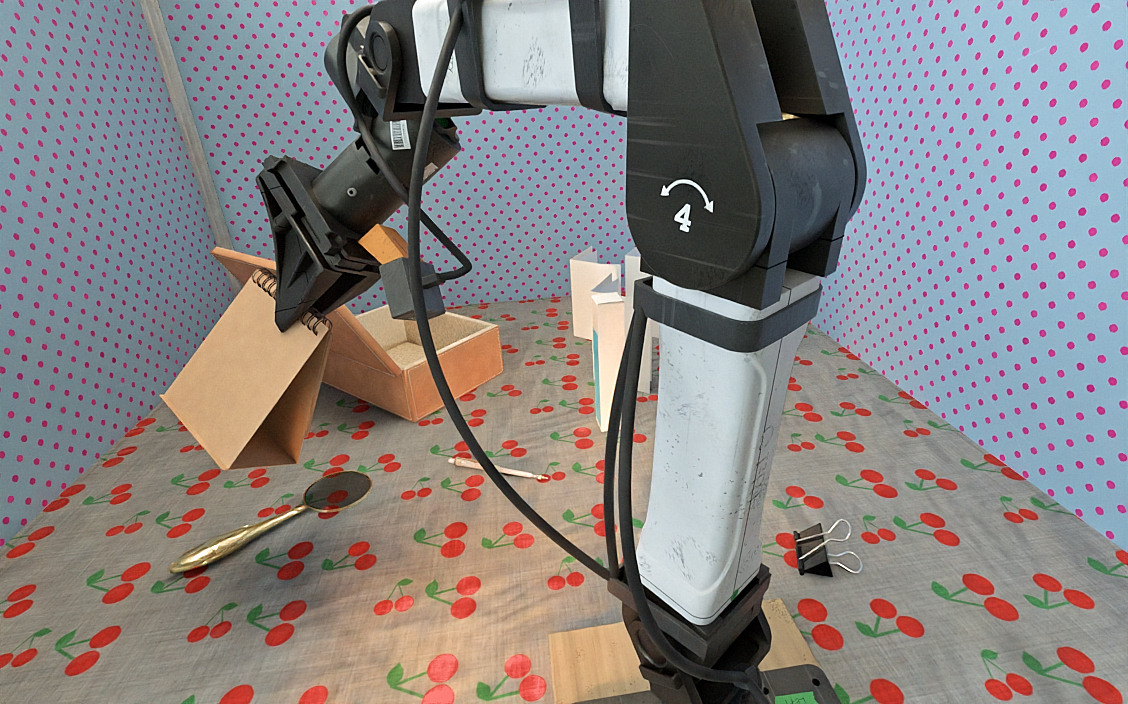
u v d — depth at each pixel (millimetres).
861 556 553
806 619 491
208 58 1018
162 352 926
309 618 515
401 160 409
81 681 467
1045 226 594
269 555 589
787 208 204
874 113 848
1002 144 636
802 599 510
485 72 305
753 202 191
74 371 741
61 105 762
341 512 646
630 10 202
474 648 479
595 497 651
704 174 201
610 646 464
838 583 525
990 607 494
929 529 582
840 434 745
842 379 881
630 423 251
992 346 676
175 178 1009
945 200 727
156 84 980
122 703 448
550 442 757
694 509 294
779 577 534
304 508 645
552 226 1229
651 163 217
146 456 768
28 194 696
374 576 557
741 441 262
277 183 426
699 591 304
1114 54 512
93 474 735
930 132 741
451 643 485
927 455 696
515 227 1219
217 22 998
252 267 722
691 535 301
